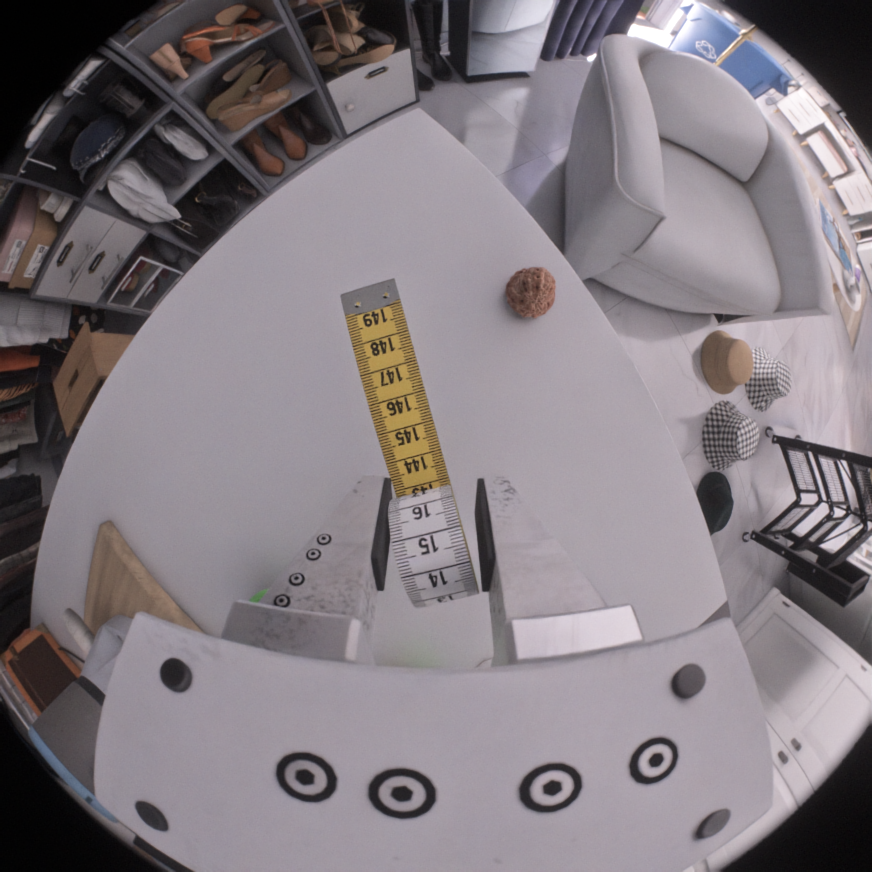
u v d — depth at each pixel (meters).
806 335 1.071
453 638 0.194
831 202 0.875
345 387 0.177
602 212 0.601
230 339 0.175
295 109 0.855
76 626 0.142
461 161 0.161
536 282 0.138
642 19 0.732
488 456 0.180
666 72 0.387
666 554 0.186
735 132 0.447
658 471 0.180
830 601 0.795
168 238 0.850
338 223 0.166
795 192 0.431
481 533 0.099
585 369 0.174
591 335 0.172
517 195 1.058
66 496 0.192
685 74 0.355
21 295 0.374
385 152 0.160
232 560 0.191
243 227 0.166
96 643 0.145
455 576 0.095
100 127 0.249
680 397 1.134
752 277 0.632
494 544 0.089
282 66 0.570
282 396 0.178
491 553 0.087
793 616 0.954
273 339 0.174
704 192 0.628
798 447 0.903
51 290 0.507
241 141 0.852
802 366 1.094
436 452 0.123
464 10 0.535
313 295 0.171
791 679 0.672
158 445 0.183
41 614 0.227
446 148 0.159
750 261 0.626
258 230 0.166
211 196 0.876
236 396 0.178
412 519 0.100
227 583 0.193
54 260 0.441
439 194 0.164
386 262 0.169
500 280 0.169
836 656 0.486
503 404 0.177
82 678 0.106
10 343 0.413
